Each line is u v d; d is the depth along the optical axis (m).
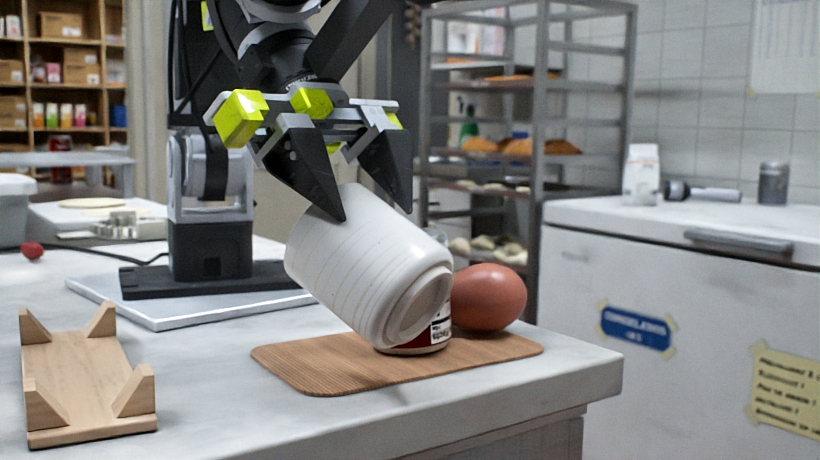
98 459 0.414
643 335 1.729
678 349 1.657
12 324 0.671
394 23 4.202
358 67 3.977
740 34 2.212
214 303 0.718
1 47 6.208
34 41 6.066
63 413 0.442
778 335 1.469
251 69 0.517
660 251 1.678
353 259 0.472
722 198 1.997
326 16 3.788
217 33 0.567
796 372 1.443
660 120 2.458
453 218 2.453
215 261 0.773
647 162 1.879
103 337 0.608
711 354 1.592
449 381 0.548
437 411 0.511
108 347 0.583
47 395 0.440
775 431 1.487
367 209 0.491
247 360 0.586
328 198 0.474
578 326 1.891
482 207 2.635
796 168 2.107
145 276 0.787
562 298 1.928
